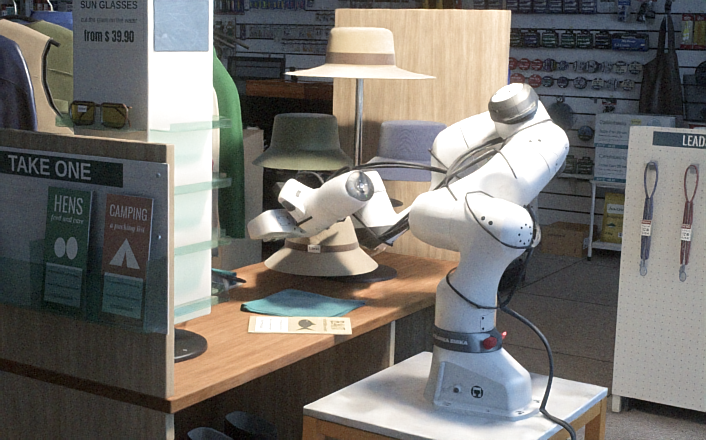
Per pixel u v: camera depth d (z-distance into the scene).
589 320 5.346
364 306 2.447
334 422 1.955
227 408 2.740
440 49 2.923
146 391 1.813
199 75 1.995
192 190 2.012
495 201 1.949
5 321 1.977
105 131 1.945
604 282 6.219
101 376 1.865
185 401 1.817
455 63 2.905
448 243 1.999
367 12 3.027
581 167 7.153
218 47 8.688
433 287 2.654
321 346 2.170
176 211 1.980
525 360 4.640
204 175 2.038
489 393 1.971
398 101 3.009
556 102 7.300
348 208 2.302
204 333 2.190
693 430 3.839
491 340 1.971
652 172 3.821
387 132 2.604
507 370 1.981
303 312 2.356
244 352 2.065
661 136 3.789
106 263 1.789
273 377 2.652
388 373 2.200
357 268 2.558
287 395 2.636
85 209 1.807
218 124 2.944
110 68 1.921
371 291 2.595
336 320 2.284
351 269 2.547
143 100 1.889
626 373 3.959
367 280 2.688
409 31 2.965
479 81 2.875
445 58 2.918
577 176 7.106
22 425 1.987
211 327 2.237
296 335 2.193
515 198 2.045
